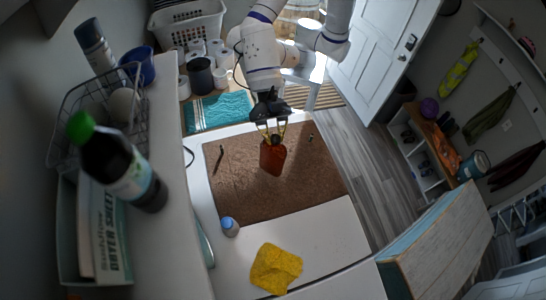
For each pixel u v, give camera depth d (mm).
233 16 1568
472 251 857
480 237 900
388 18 1334
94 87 431
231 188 772
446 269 820
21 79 170
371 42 1661
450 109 1588
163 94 418
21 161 182
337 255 682
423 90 1878
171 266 267
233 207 740
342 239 710
